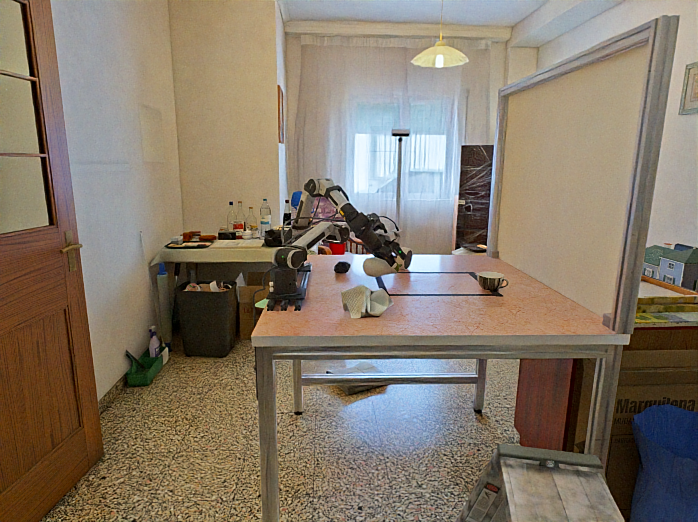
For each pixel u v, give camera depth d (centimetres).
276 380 288.8
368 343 126.7
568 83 163.6
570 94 162.2
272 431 132.5
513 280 187.7
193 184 391.3
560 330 131.3
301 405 248.1
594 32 376.4
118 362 271.4
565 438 182.5
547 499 83.8
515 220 211.0
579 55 148.9
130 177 289.2
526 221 199.0
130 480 197.0
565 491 85.9
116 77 270.0
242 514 178.6
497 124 224.3
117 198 270.8
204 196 394.0
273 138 387.2
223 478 198.8
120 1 275.7
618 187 134.8
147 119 317.6
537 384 204.4
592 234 148.3
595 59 141.6
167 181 358.1
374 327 132.3
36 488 171.2
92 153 241.6
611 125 138.2
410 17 438.4
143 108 310.6
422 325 134.3
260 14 366.3
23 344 164.4
